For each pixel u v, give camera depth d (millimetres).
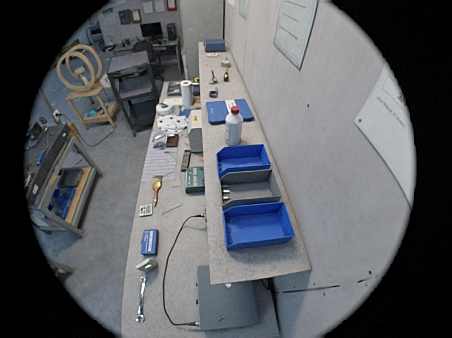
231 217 565
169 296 777
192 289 799
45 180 1325
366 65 249
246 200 535
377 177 258
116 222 1901
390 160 227
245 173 599
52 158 1416
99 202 2051
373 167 265
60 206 1750
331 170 379
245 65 1065
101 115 2825
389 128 224
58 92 3960
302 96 471
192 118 1220
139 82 2588
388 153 230
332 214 381
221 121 856
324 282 407
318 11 336
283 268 472
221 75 1209
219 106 926
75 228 1655
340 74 317
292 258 488
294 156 551
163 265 865
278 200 560
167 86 2018
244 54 1062
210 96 1017
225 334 681
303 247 507
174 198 1108
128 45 3704
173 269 855
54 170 1461
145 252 862
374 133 254
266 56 702
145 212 1029
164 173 1229
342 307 325
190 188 1085
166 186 1163
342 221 348
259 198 533
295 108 518
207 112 928
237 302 681
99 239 1771
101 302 1390
